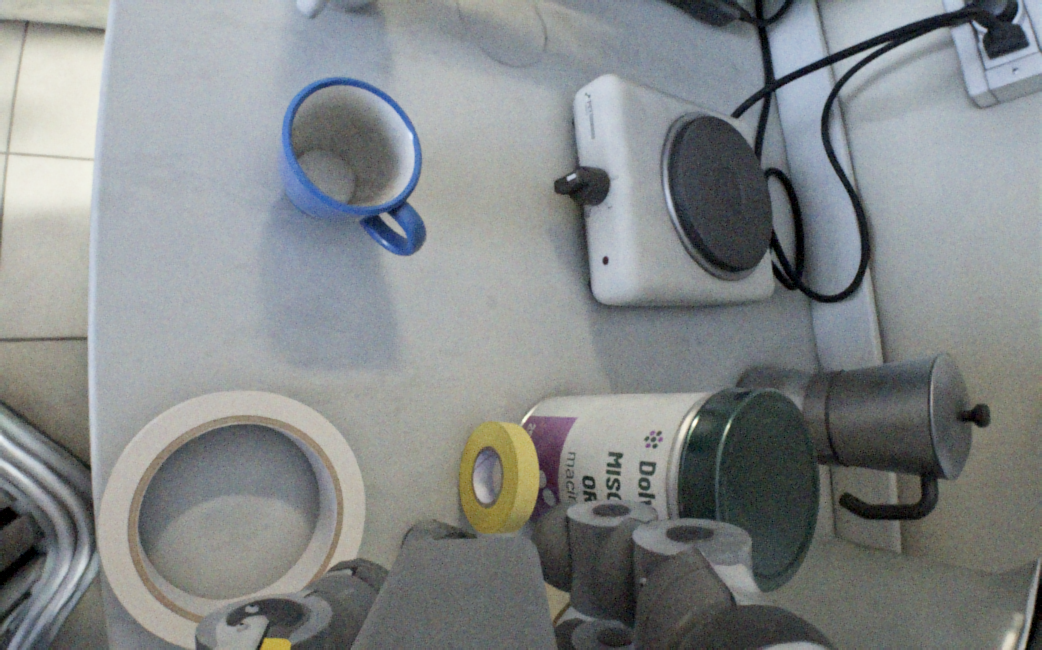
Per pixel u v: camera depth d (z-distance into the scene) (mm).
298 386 255
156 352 222
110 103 223
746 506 214
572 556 124
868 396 362
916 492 486
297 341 257
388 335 284
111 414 209
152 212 228
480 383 312
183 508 219
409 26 319
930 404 324
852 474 512
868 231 527
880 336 518
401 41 315
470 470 288
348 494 236
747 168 400
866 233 503
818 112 539
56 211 897
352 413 267
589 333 367
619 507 129
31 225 870
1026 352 416
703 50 506
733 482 211
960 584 278
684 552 96
